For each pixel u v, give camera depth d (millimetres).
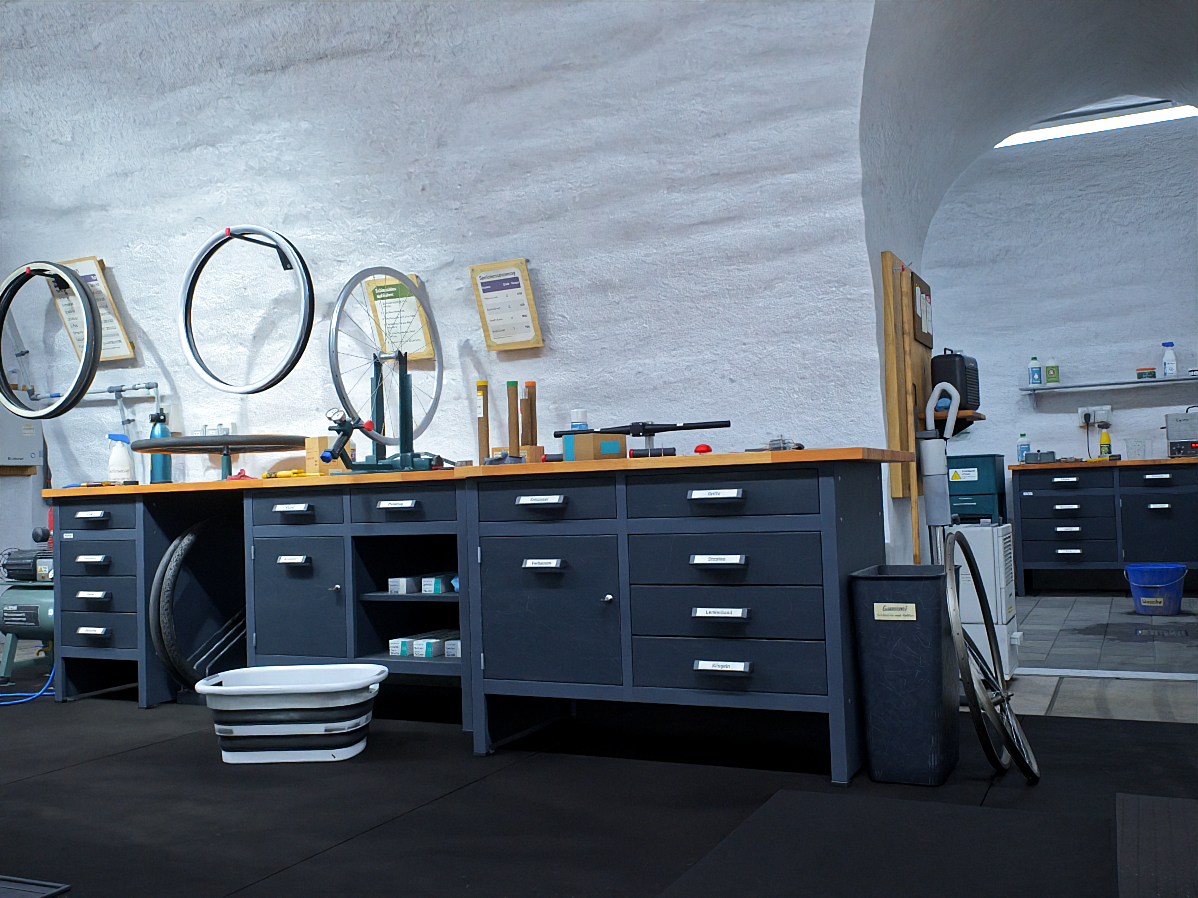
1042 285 7339
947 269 7473
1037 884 2036
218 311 4741
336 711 3193
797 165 3547
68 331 5079
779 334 3772
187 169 4431
